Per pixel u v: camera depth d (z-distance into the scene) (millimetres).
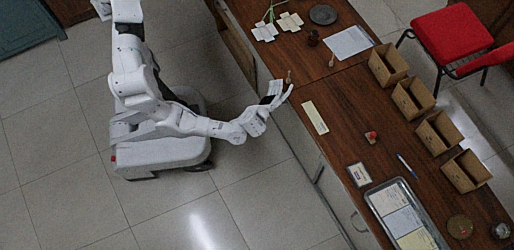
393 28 3109
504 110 2830
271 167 2714
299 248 2513
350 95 1885
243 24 2047
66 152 2786
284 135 2661
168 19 3188
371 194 1709
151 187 2681
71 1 2889
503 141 2742
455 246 1615
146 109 1553
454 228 1642
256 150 2762
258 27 2029
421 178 1729
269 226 2569
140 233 2567
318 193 2543
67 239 2556
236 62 3020
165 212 2618
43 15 2805
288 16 2052
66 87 2983
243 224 2578
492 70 2955
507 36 2672
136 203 2642
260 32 2025
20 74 3040
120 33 1456
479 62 2164
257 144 2777
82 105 2921
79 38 3148
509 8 2532
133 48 1449
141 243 2543
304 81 1917
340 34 2011
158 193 2665
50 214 2620
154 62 1974
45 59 3084
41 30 2925
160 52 3074
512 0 2466
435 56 2547
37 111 2913
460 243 1619
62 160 2765
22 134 2846
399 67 1843
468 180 1579
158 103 1594
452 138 1718
